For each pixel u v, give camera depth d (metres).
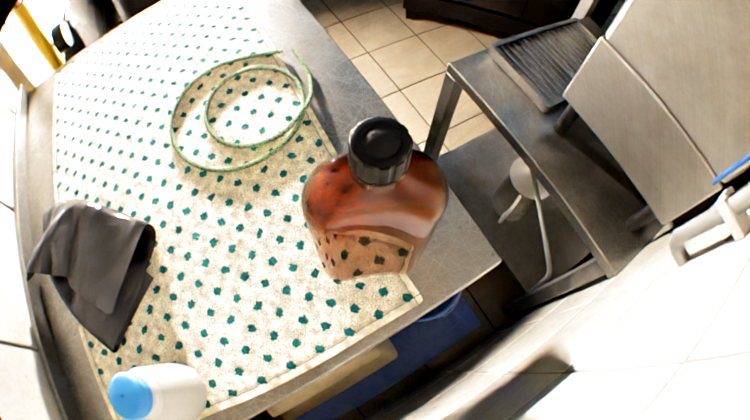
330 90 0.460
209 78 0.448
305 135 0.431
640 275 0.545
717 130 0.418
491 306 1.265
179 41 0.470
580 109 0.657
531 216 1.214
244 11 0.498
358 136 0.191
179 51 0.462
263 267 0.375
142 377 0.239
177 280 0.359
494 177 1.247
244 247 0.380
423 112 1.500
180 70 0.450
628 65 0.510
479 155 1.270
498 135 1.307
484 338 1.211
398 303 0.377
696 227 0.372
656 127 0.523
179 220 0.381
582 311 0.628
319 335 0.359
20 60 0.407
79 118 0.411
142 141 0.408
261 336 0.352
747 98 0.346
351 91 0.462
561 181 0.732
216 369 0.334
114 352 0.316
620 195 0.739
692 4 0.348
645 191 0.610
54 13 0.604
